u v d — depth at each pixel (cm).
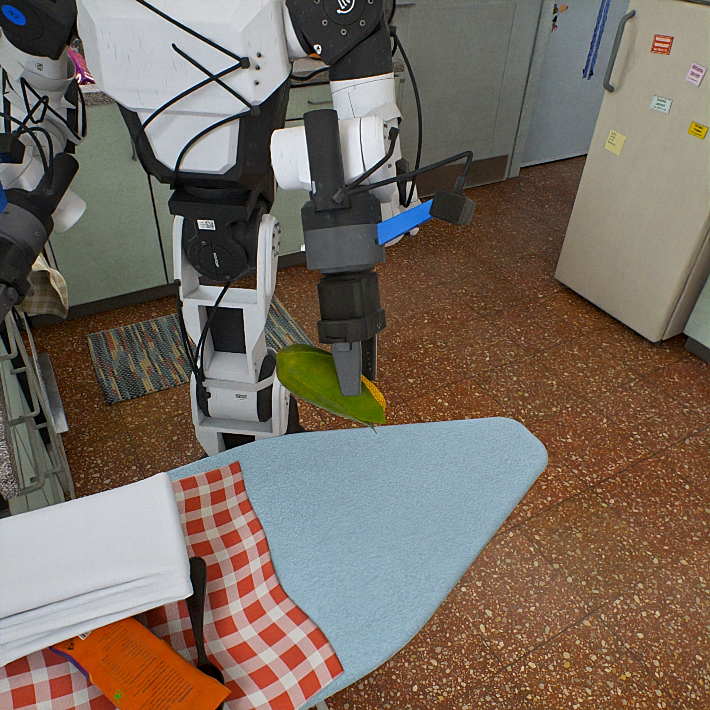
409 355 243.7
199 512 77.3
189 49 76.9
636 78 222.3
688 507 188.7
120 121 214.8
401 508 79.1
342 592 69.5
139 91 81.3
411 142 336.3
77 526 63.3
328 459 85.2
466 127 349.5
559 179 395.5
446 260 305.7
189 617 66.4
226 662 62.8
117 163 222.2
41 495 118.1
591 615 159.6
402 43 300.8
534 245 321.9
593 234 259.2
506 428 91.4
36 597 59.5
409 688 143.5
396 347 247.5
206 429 130.0
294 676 61.9
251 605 67.7
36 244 83.2
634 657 151.3
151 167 92.4
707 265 233.7
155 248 247.9
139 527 64.3
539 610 160.1
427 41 306.9
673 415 221.6
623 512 186.3
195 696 56.7
